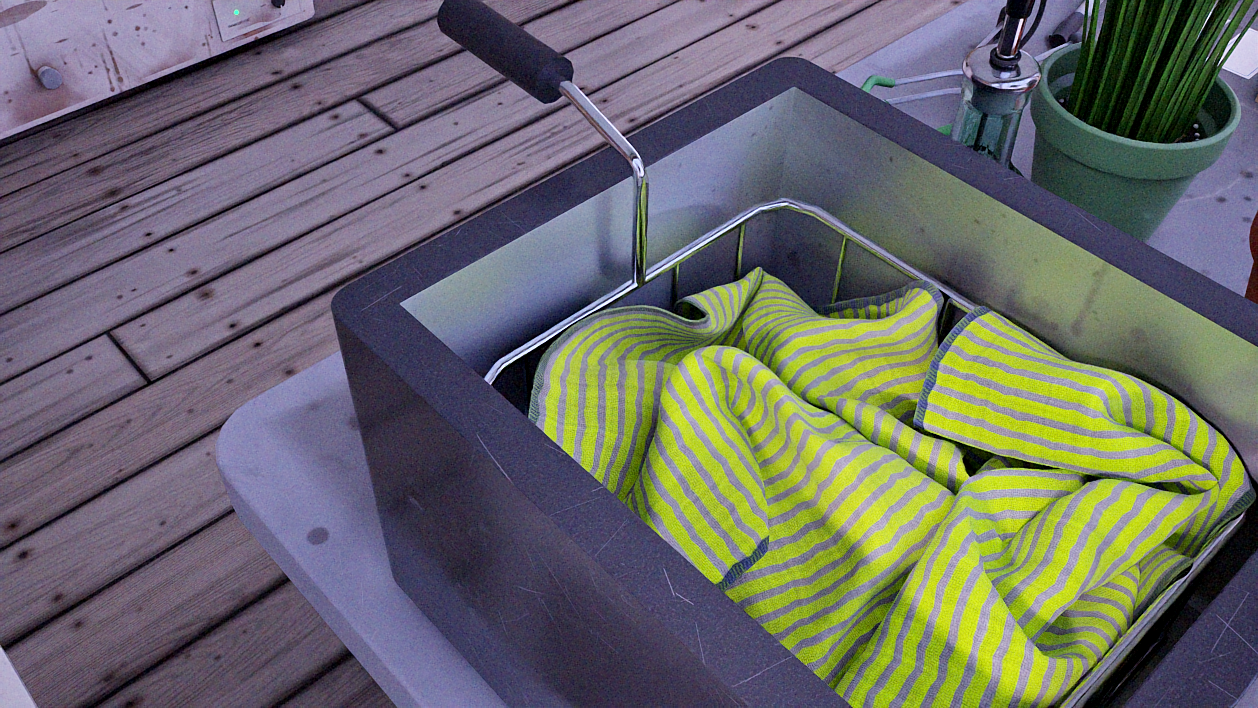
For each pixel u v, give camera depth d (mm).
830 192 572
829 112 546
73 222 1926
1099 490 442
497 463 392
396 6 2426
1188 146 678
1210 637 350
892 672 410
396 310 442
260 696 1346
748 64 2293
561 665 441
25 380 1680
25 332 1747
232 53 2288
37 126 2110
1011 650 392
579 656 421
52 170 2022
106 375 1690
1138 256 472
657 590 358
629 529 374
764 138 562
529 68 493
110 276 1836
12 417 1631
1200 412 472
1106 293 478
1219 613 356
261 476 637
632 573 362
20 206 1952
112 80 2099
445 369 421
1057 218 488
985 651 396
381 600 585
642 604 356
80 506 1528
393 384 429
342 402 676
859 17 2428
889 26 2405
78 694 1343
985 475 467
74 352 1721
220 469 643
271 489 631
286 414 669
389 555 555
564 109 2177
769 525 462
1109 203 722
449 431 408
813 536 456
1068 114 697
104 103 2164
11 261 1857
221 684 1355
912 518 447
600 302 515
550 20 2398
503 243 471
